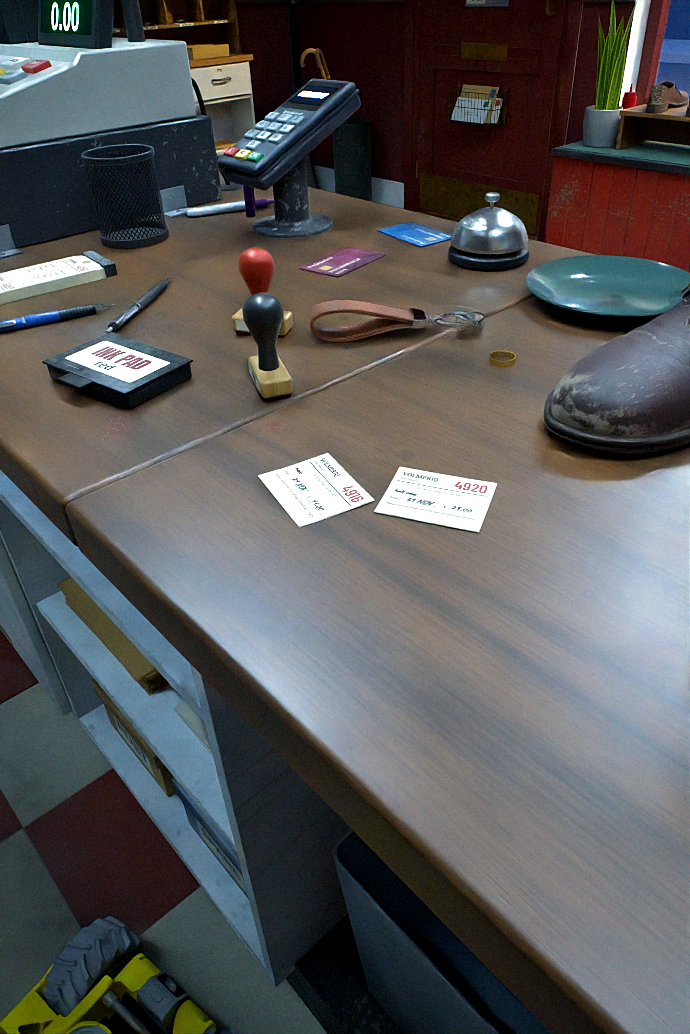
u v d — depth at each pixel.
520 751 0.294
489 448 0.478
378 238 0.856
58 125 0.859
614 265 0.716
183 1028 0.924
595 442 0.454
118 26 3.677
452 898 0.260
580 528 0.407
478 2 3.469
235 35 3.998
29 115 0.835
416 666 0.332
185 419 0.525
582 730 0.301
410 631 0.349
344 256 0.803
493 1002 0.922
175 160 0.961
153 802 1.170
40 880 1.196
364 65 4.136
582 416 0.454
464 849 0.263
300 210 0.880
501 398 0.532
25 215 0.868
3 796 1.322
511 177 3.760
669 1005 0.221
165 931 1.124
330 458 0.473
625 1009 0.221
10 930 1.135
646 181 2.806
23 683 1.534
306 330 0.646
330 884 0.941
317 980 0.955
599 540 0.398
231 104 4.251
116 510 0.439
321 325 0.634
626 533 0.402
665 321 0.496
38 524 0.903
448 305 0.680
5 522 1.049
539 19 3.292
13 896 1.177
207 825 1.010
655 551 0.389
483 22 3.497
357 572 0.385
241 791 0.706
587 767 0.287
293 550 0.402
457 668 0.330
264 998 1.046
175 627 0.377
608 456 0.465
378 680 0.326
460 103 3.749
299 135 0.815
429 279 0.738
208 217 0.960
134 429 0.516
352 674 0.330
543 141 3.529
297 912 0.910
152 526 0.424
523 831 0.267
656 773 0.284
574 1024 0.231
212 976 1.071
